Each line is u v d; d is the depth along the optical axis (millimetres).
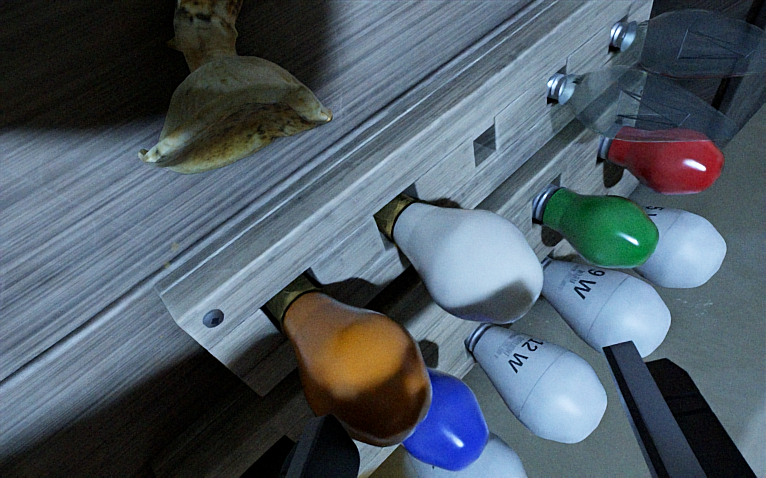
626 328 282
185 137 101
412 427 138
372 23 172
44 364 150
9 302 134
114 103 127
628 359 93
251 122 144
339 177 177
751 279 422
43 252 133
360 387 133
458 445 193
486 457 245
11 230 126
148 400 187
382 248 204
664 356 396
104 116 127
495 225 158
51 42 112
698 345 395
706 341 395
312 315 159
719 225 469
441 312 264
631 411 82
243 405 209
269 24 146
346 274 195
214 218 167
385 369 135
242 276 156
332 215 171
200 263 163
